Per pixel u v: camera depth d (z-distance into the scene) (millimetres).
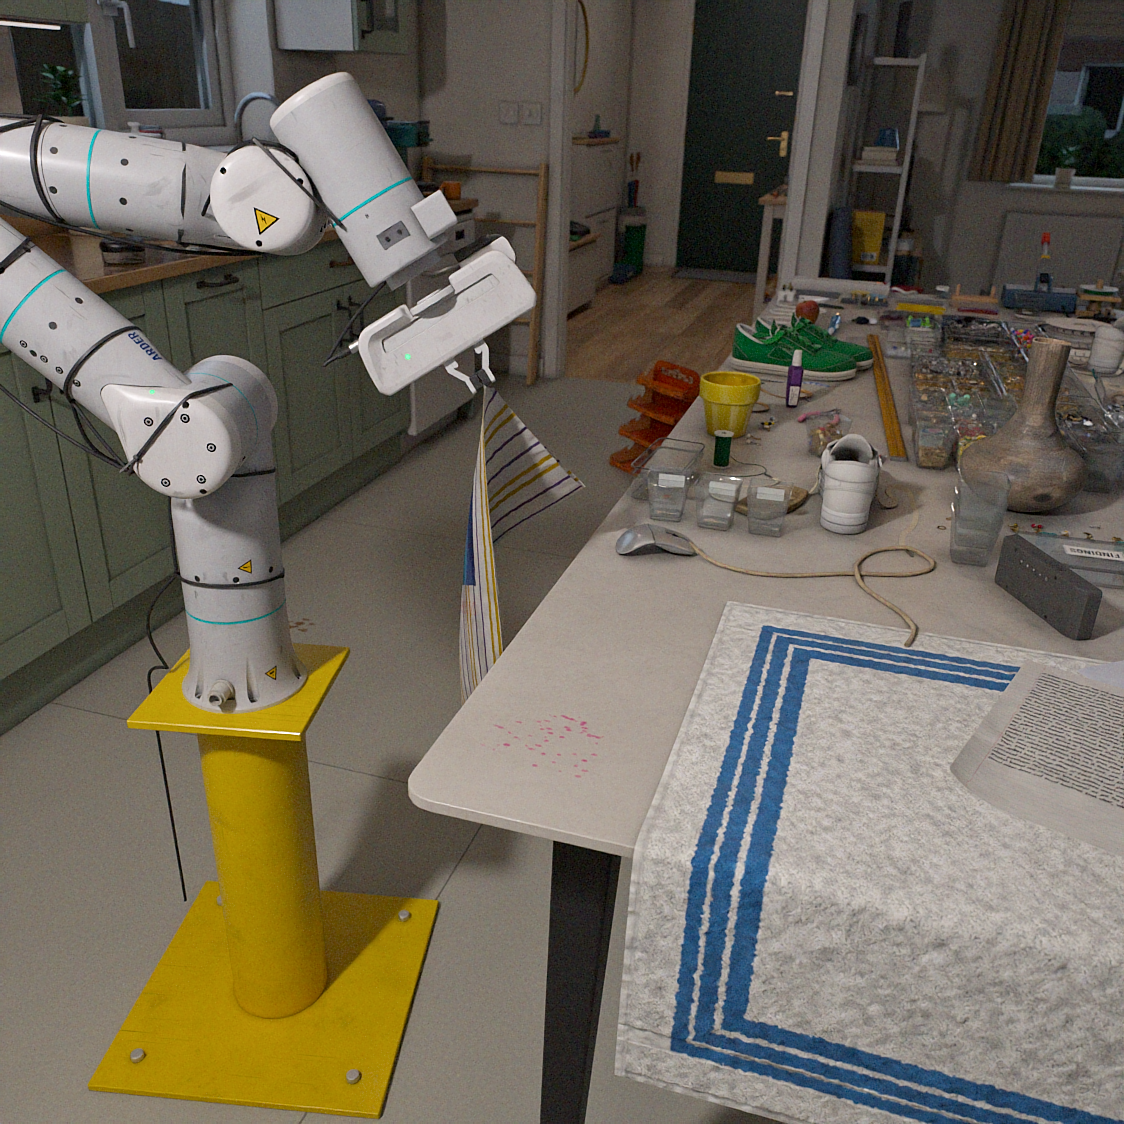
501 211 4847
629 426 3910
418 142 3868
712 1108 1442
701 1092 867
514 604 2840
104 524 2348
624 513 1427
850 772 884
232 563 1233
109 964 1643
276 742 1352
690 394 3665
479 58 4600
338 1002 1573
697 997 825
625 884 1846
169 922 1729
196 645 1293
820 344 2221
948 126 6498
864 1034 789
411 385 3768
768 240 5686
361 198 1024
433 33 4616
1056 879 769
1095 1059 734
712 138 8052
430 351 1104
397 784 2090
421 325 1098
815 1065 817
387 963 1646
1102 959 704
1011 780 880
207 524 1207
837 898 750
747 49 7731
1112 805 851
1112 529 1428
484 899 1801
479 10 4519
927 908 736
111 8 3089
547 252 4846
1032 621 1164
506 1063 1498
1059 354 1390
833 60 4187
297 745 1389
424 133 3884
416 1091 1452
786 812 832
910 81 6172
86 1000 1577
